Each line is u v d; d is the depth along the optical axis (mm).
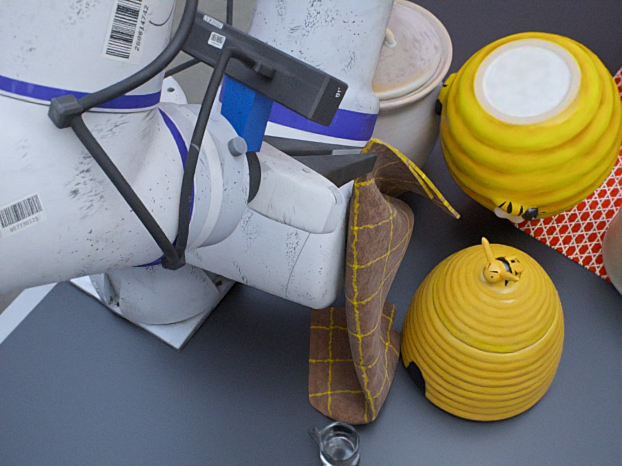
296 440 854
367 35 683
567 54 786
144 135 384
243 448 851
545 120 761
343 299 950
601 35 1189
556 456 832
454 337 773
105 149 363
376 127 875
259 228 696
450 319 768
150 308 898
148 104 376
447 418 860
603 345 902
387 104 833
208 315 943
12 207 336
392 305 931
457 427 854
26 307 966
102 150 345
